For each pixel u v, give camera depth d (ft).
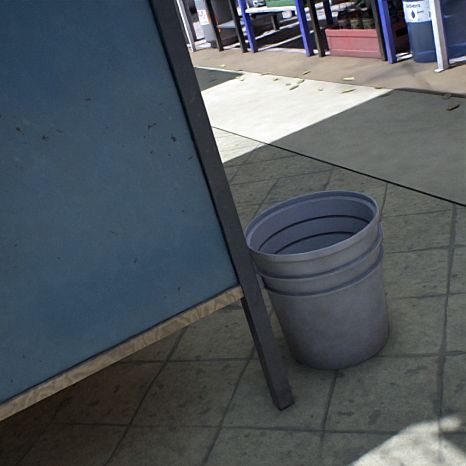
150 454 3.127
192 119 2.537
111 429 3.377
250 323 2.973
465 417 2.791
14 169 2.324
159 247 2.656
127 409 3.491
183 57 2.454
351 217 3.474
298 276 3.038
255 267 3.239
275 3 10.868
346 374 3.255
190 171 2.624
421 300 3.642
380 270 3.235
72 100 2.346
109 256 2.572
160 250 2.662
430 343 3.290
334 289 3.044
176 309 2.770
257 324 2.942
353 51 9.468
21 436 3.536
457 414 2.818
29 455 3.372
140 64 2.418
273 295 3.241
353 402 3.062
